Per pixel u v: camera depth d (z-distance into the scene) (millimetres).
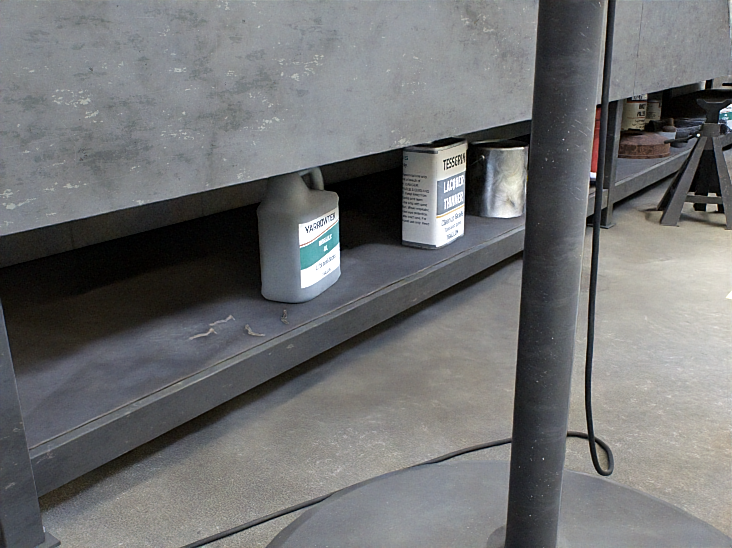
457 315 1659
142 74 866
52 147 795
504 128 3433
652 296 1766
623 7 2026
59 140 800
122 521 973
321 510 947
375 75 1215
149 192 905
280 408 1260
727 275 1909
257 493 1030
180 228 1905
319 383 1347
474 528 873
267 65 1020
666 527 899
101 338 1230
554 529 708
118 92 845
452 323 1615
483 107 1519
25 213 785
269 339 1222
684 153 2969
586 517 904
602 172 774
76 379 1086
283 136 1072
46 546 919
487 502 934
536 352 643
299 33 1057
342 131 1175
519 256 2081
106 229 1849
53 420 973
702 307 1694
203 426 1204
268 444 1151
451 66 1393
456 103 1432
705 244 2180
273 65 1029
